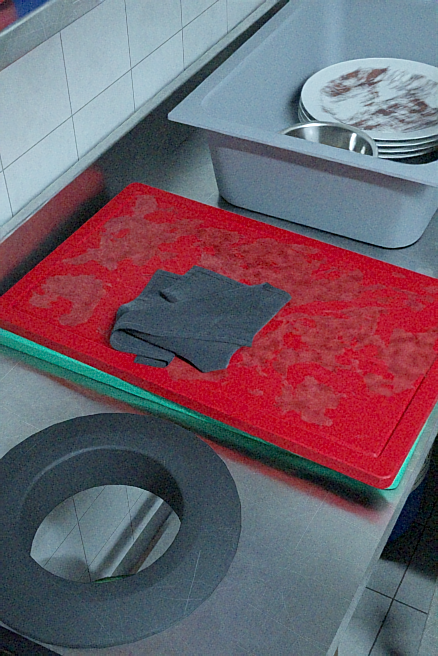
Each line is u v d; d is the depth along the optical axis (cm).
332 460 93.2
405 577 188.8
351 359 103.2
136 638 82.4
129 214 124.7
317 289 112.3
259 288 109.3
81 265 116.7
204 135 147.2
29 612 83.9
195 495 92.6
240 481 95.8
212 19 150.1
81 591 84.8
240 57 134.6
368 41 156.1
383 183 116.2
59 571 163.9
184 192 135.4
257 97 140.4
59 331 107.6
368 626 180.8
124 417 101.5
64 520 159.3
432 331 106.3
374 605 184.2
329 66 152.0
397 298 110.8
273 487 95.1
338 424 96.1
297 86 153.1
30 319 109.2
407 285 112.6
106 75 127.3
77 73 121.0
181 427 100.7
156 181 137.7
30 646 75.6
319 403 98.3
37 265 116.8
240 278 114.2
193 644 82.4
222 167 127.8
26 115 114.1
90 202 126.5
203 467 95.6
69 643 82.0
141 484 100.9
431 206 122.1
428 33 150.7
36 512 96.5
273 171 123.7
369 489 94.7
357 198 120.1
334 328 107.0
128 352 104.3
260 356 103.8
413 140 136.5
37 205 116.3
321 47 157.7
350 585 86.5
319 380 100.9
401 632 179.7
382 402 98.3
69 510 159.8
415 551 193.3
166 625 83.2
